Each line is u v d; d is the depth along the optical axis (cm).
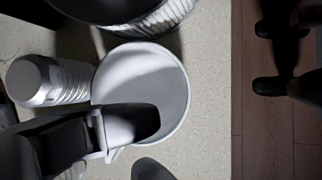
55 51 32.9
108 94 27.0
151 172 12.4
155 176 12.0
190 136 29.0
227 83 28.4
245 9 115.6
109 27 24.7
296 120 109.4
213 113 28.6
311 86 55.4
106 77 26.3
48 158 12.0
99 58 31.6
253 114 112.9
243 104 114.0
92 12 21.7
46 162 12.1
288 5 112.0
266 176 110.7
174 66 27.1
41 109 33.0
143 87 29.5
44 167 12.1
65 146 12.8
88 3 21.8
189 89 22.3
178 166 29.1
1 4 23.6
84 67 27.2
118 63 26.8
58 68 22.4
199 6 29.4
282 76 111.2
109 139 14.4
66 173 27.0
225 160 28.1
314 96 54.1
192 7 29.0
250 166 112.2
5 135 11.5
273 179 110.1
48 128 12.6
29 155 9.3
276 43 112.3
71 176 27.7
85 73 26.6
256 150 112.0
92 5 21.7
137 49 25.8
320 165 106.7
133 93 29.5
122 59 26.7
